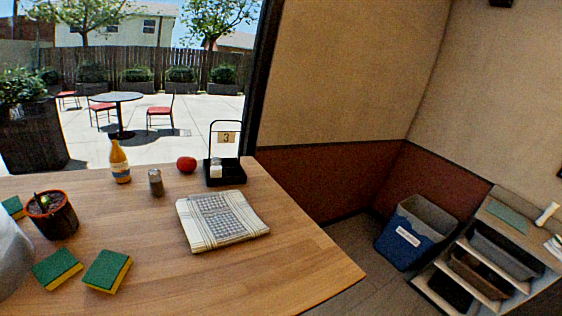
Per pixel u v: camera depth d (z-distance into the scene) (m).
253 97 0.880
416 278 1.242
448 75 1.303
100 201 0.416
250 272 0.344
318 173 1.349
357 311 1.076
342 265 0.387
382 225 1.978
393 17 0.941
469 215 1.253
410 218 1.329
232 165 0.705
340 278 0.355
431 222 1.495
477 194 1.206
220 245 0.376
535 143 0.840
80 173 0.488
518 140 0.938
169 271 0.308
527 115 0.866
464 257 1.069
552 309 0.410
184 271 0.316
